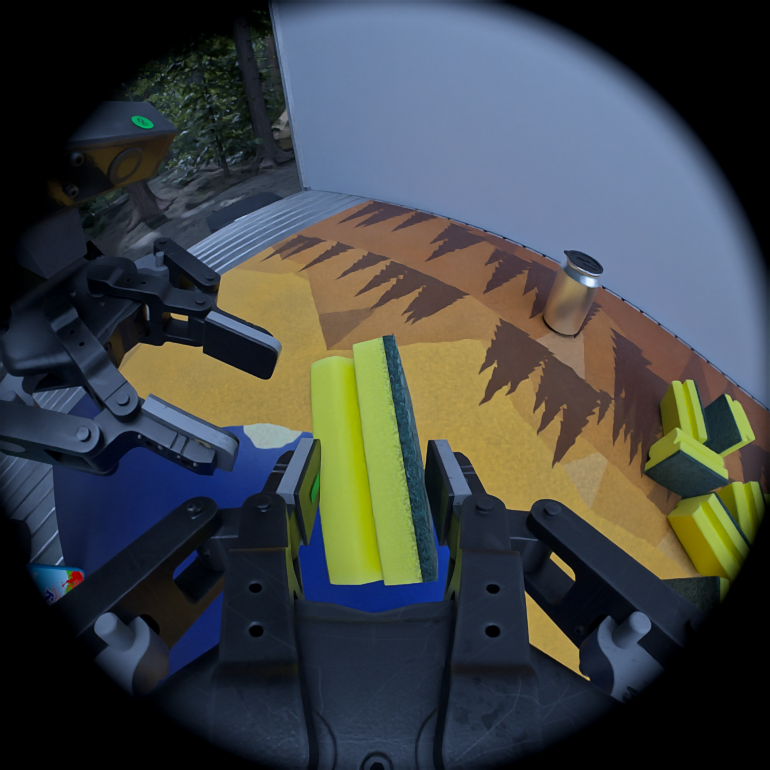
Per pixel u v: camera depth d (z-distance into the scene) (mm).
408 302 438
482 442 298
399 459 99
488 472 278
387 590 218
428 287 459
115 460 70
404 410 106
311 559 237
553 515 61
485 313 418
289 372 367
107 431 65
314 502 95
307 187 868
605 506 237
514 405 323
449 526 78
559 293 344
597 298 444
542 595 55
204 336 113
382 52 364
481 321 408
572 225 443
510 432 303
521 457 284
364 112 530
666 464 213
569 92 252
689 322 350
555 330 384
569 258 306
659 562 183
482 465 283
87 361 63
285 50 446
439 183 588
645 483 242
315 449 101
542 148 368
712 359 337
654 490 234
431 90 397
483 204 557
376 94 469
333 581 90
